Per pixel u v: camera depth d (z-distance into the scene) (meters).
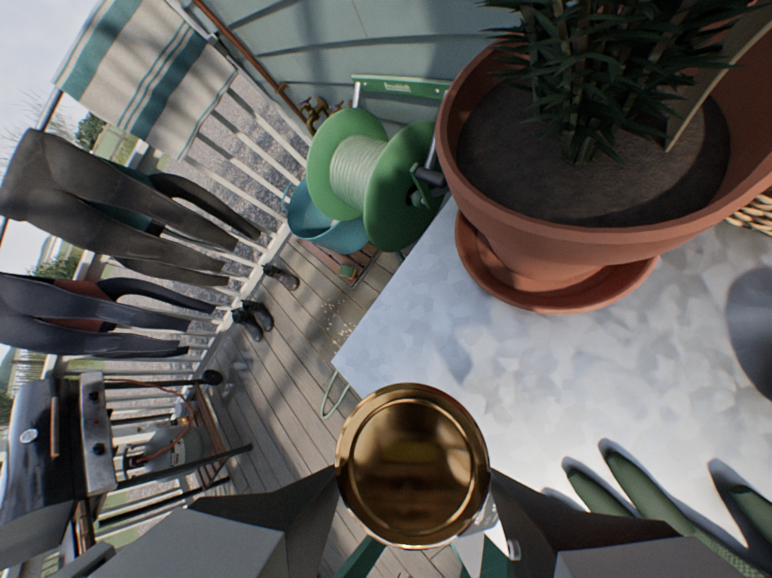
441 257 0.235
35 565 0.771
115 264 1.011
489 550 0.272
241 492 1.388
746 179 0.052
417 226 0.697
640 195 0.080
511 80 0.119
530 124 0.106
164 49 0.650
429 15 0.338
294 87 0.873
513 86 0.095
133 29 0.568
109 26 0.531
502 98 0.118
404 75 0.498
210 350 1.674
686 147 0.073
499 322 0.197
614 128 0.070
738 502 0.095
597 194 0.087
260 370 1.541
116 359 1.231
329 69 0.637
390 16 0.379
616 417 0.145
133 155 0.838
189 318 1.431
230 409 1.601
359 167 0.578
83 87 0.571
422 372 0.218
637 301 0.154
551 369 0.172
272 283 1.681
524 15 0.067
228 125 1.029
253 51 0.767
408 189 0.573
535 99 0.095
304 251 1.598
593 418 0.152
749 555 0.095
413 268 0.246
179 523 0.056
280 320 1.555
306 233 1.279
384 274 1.261
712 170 0.069
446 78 0.439
